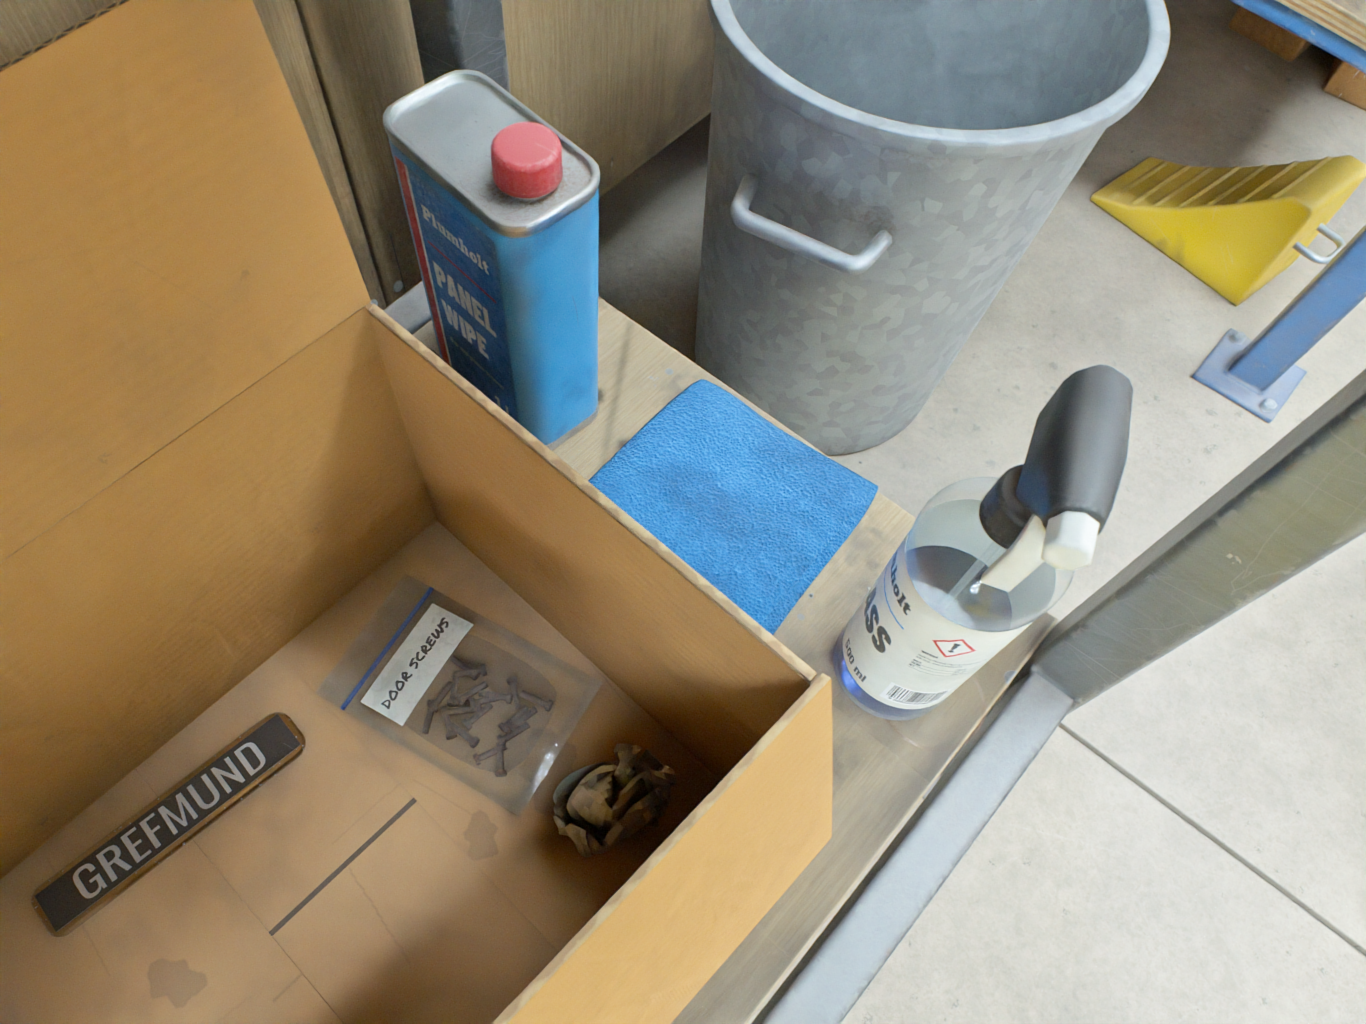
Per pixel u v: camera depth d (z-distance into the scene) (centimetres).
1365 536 74.6
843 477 52.3
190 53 24.8
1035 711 47.2
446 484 44.5
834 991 41.6
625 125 72.7
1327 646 70.4
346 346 36.1
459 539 50.4
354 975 41.3
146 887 42.8
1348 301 69.7
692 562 49.7
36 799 41.0
